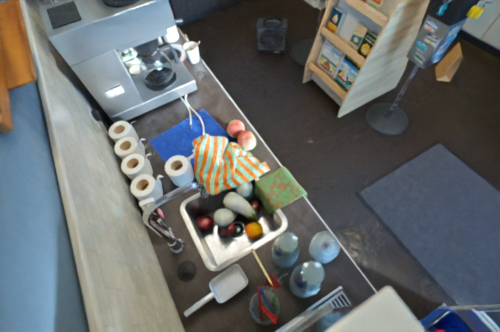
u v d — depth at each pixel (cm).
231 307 88.9
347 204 198.4
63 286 43.1
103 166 91.7
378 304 31.6
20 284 35.3
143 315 62.5
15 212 41.2
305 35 303.6
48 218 48.5
